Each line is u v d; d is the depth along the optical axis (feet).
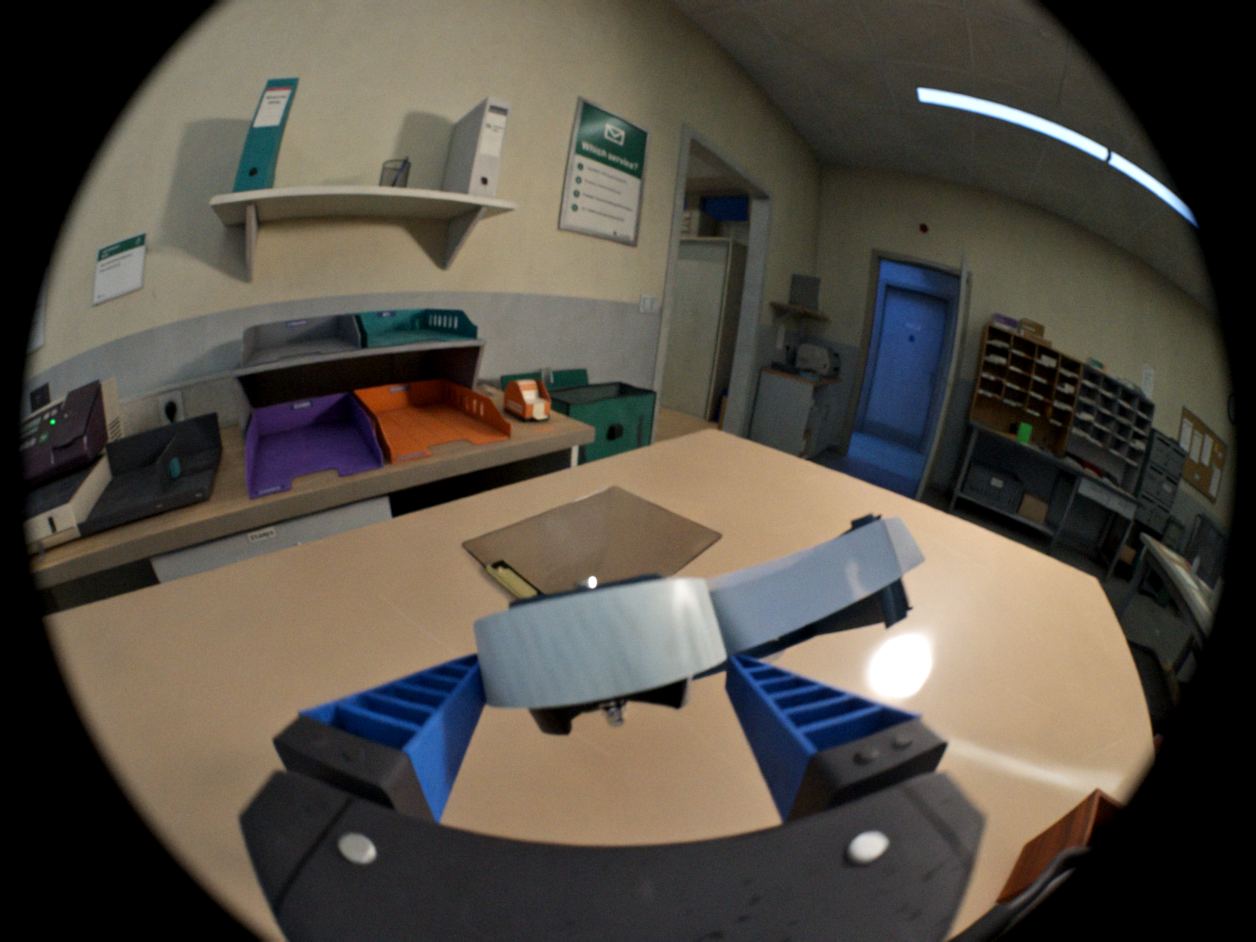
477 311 4.114
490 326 4.307
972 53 1.936
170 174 0.838
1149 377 3.345
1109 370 4.785
